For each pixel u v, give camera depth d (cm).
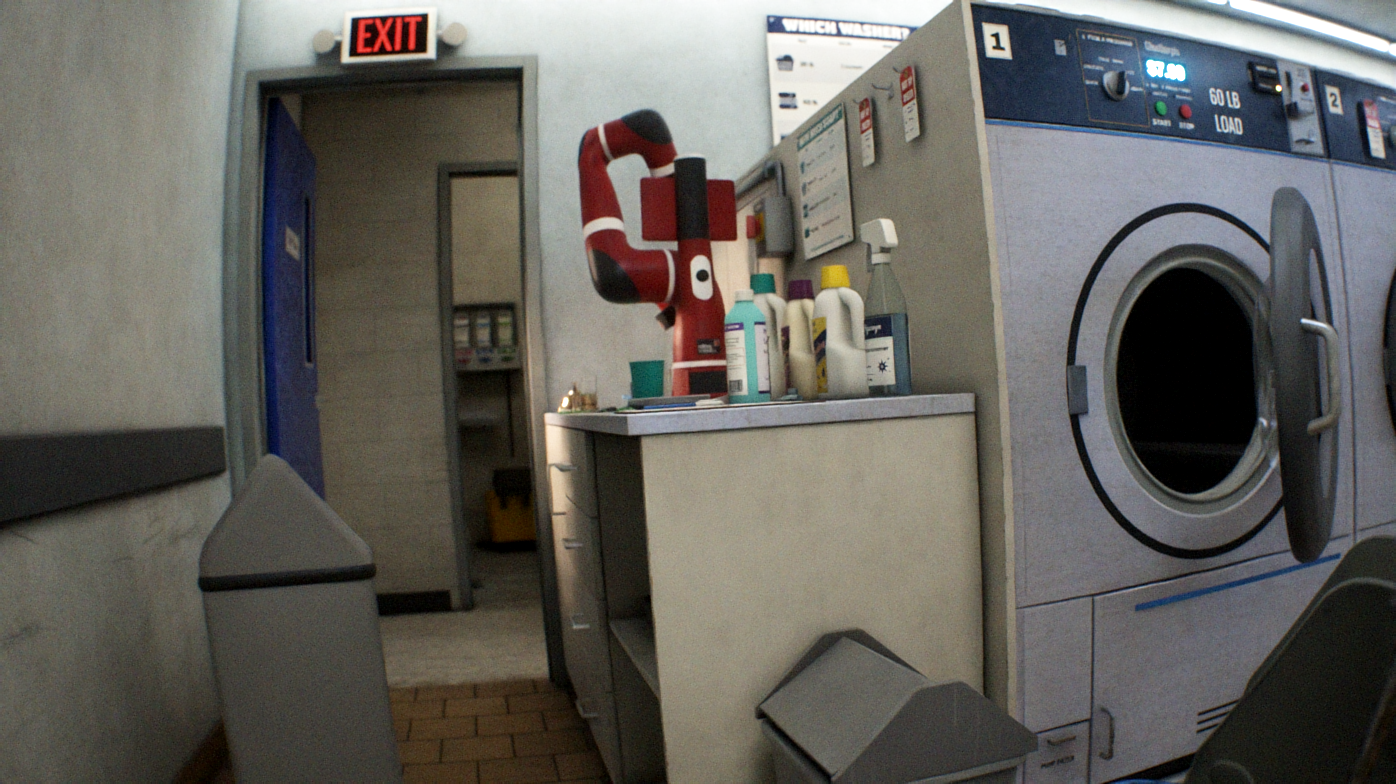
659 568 141.8
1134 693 159.0
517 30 308.6
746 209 277.8
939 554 154.5
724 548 144.6
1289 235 127.6
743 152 329.7
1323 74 179.7
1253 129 171.6
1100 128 161.1
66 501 143.0
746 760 144.5
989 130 153.5
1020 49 156.0
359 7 293.0
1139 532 159.5
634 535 197.6
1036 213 155.4
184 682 204.6
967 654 155.6
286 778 169.4
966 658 155.5
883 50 344.0
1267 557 169.2
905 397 154.4
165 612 198.8
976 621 156.2
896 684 120.1
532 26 310.0
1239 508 167.0
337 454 422.0
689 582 143.0
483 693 300.7
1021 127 155.3
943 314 166.7
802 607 147.8
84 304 161.0
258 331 289.5
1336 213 179.3
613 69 317.7
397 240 432.6
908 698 111.1
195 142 241.9
